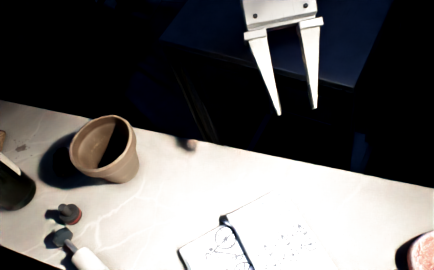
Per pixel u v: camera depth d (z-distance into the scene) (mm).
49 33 1767
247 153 726
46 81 1801
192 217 683
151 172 750
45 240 723
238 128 1885
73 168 781
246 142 1833
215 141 1282
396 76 1844
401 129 1697
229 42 880
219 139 1304
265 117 1715
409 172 1590
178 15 969
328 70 779
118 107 2128
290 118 1550
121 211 720
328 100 1857
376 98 1320
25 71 1687
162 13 2468
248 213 644
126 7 2567
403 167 1606
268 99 1631
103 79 2159
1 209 782
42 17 1717
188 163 743
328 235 616
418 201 614
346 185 653
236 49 864
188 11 968
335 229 619
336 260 594
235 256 624
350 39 808
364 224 613
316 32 530
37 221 748
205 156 743
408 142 1658
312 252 591
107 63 2334
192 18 951
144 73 2222
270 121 1563
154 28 2409
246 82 2024
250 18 528
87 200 749
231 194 690
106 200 739
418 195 618
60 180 788
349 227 616
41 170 812
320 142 1465
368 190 640
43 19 1724
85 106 2068
